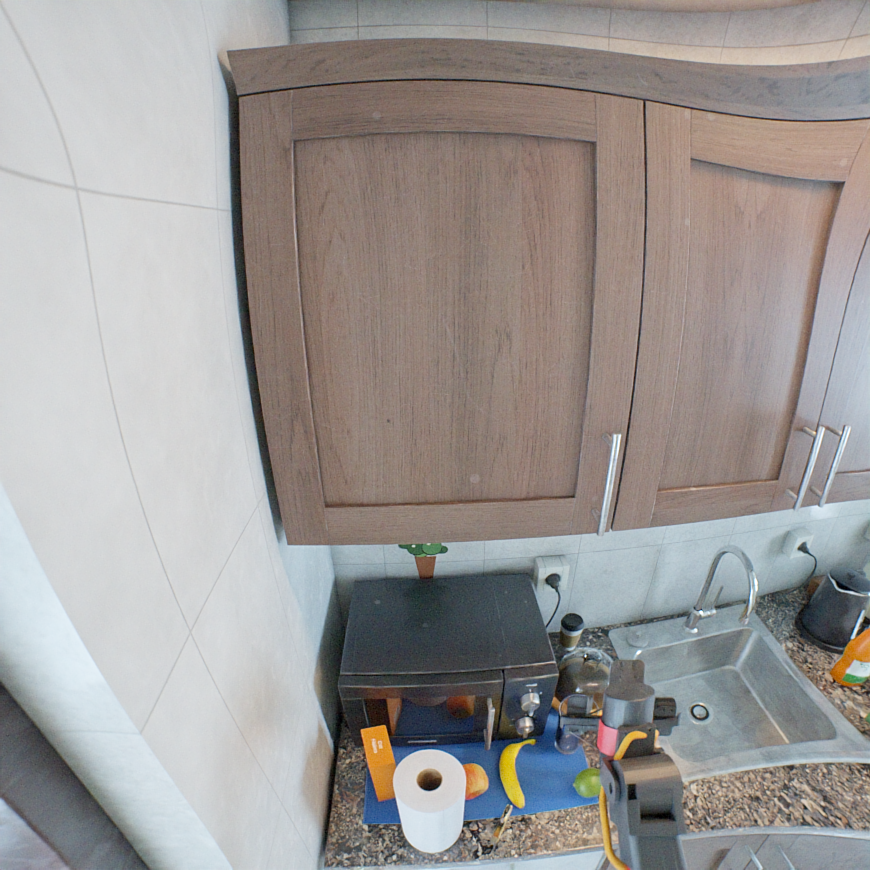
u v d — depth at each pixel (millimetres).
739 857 844
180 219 385
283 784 568
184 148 370
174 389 398
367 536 695
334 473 660
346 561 1116
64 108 228
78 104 237
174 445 397
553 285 570
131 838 353
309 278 553
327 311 570
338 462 653
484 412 634
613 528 713
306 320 573
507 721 875
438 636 929
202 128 399
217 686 429
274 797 525
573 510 696
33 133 209
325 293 561
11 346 199
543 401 631
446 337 591
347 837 708
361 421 631
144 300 337
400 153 497
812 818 703
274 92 447
